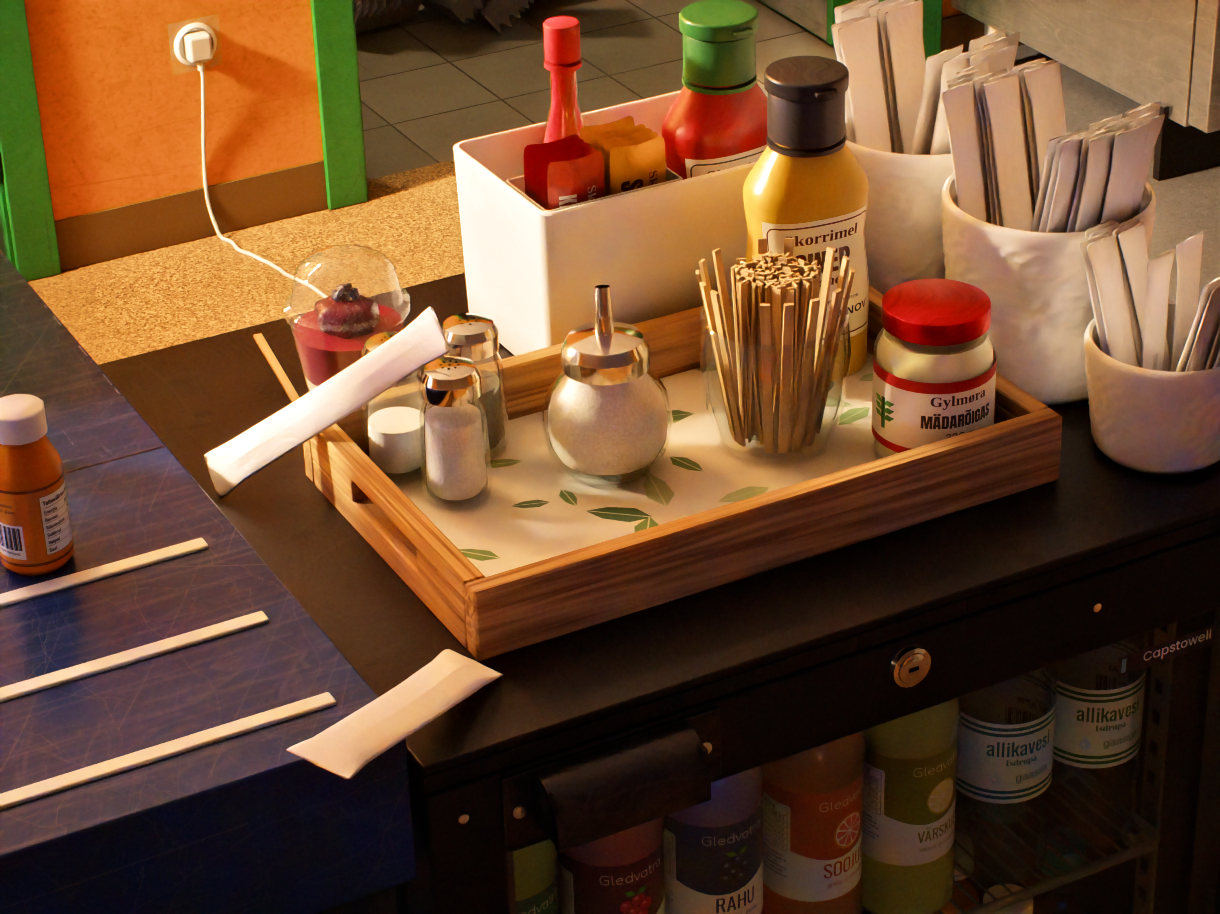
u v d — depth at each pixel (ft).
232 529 5.241
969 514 5.380
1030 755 5.759
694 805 4.918
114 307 13.030
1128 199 5.559
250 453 5.473
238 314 12.929
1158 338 5.438
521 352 5.960
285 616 4.970
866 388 5.784
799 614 5.086
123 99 13.174
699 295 5.938
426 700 4.736
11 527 5.054
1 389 5.763
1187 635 5.534
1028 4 14.608
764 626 5.055
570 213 5.683
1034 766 5.780
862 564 5.231
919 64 6.147
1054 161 5.452
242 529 5.408
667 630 5.052
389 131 14.795
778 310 5.372
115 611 5.001
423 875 4.868
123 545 5.201
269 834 4.617
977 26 15.417
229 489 5.502
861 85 6.050
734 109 5.933
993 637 5.245
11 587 5.082
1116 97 14.921
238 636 4.917
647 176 5.807
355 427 5.539
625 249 5.790
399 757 4.680
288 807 4.612
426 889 4.873
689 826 5.455
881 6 6.111
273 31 13.397
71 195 13.254
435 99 15.170
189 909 4.603
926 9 15.166
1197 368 5.389
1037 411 5.432
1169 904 6.160
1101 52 14.150
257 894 4.659
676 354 5.847
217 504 5.496
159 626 4.953
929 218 5.954
